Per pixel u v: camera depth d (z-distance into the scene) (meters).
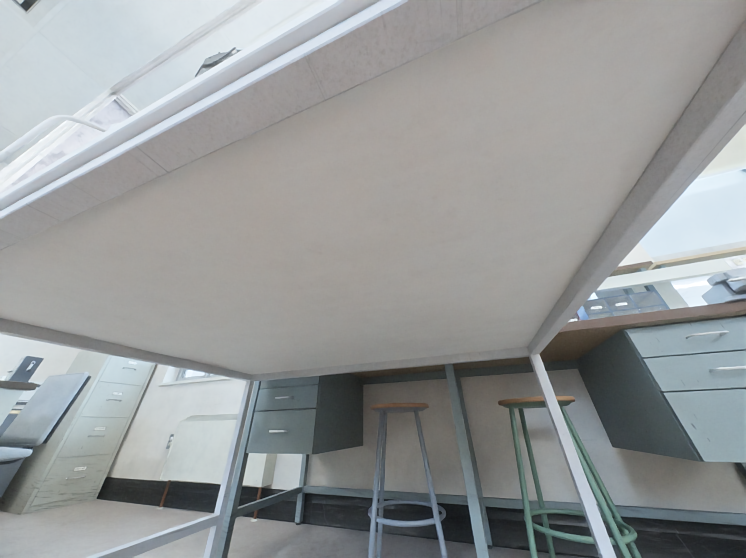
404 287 0.539
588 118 0.246
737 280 0.830
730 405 0.789
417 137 0.259
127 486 2.202
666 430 0.877
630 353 0.979
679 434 0.823
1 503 1.993
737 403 0.786
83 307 0.598
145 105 2.104
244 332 0.772
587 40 0.196
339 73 0.185
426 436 1.586
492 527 1.273
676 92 0.227
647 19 0.186
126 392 2.569
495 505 1.283
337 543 1.303
